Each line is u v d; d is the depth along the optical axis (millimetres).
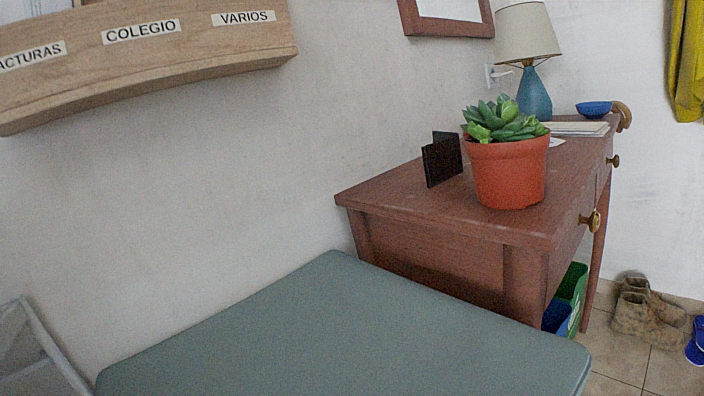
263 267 478
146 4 265
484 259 340
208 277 421
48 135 270
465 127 319
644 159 801
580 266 860
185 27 297
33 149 260
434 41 691
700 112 587
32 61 202
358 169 582
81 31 228
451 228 339
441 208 364
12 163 245
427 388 230
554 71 952
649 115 744
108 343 330
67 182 291
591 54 825
